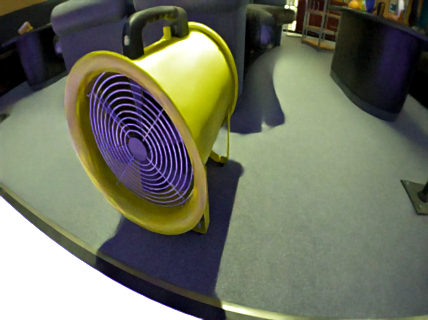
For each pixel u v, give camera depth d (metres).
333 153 0.793
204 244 0.507
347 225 0.535
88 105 0.368
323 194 0.629
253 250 0.495
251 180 0.678
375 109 1.068
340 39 1.365
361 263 0.444
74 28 0.927
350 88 1.210
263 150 0.799
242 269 0.459
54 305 0.339
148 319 0.362
